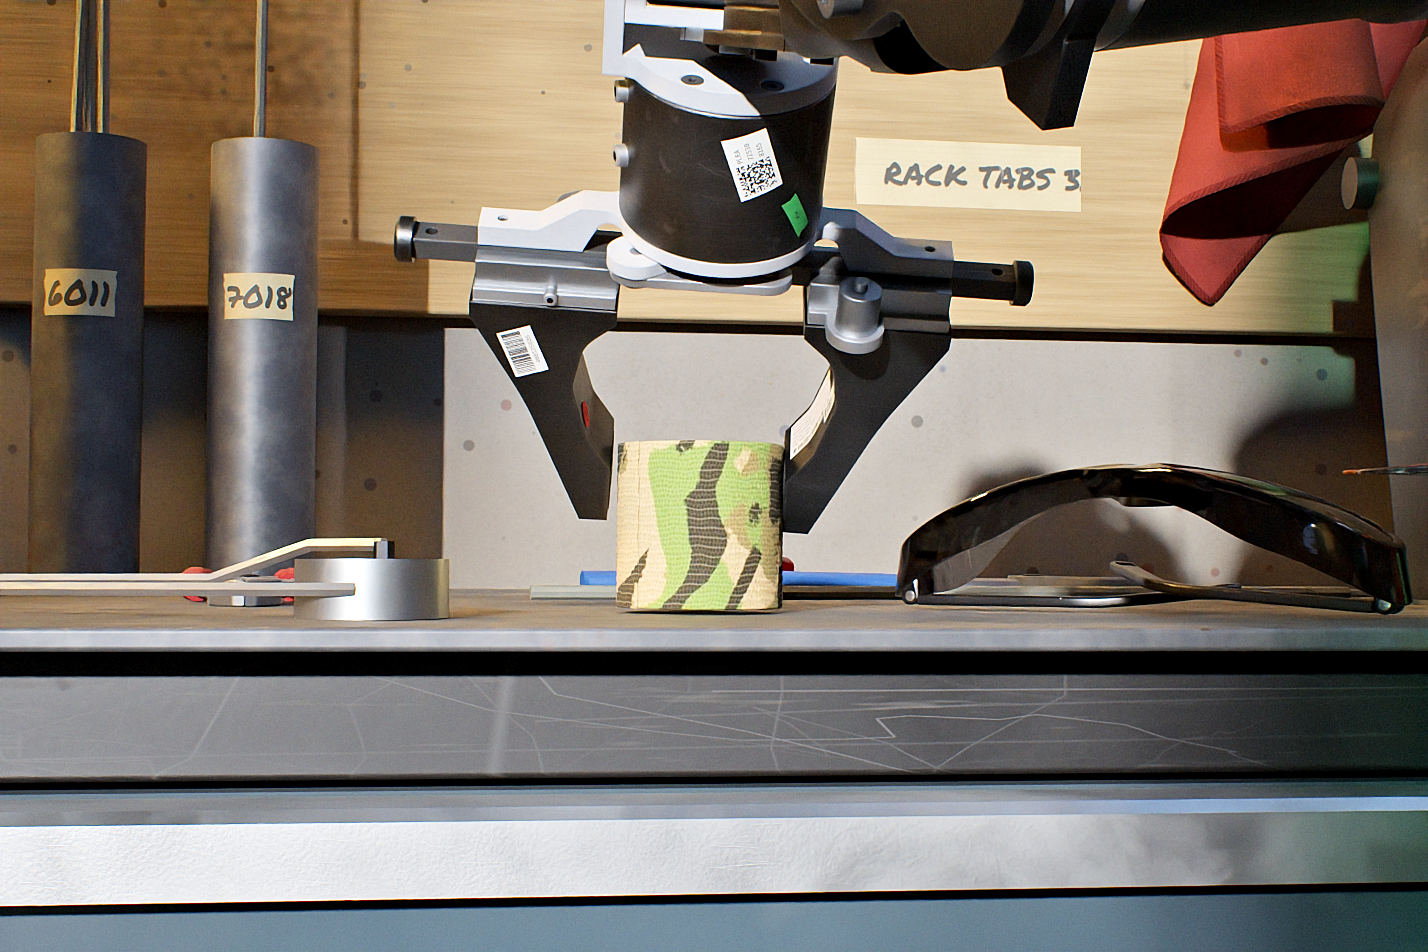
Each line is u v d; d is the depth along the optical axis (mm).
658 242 524
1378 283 887
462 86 1006
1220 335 1076
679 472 576
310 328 873
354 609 511
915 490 1050
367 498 1011
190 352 1003
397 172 1000
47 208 852
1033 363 1061
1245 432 1075
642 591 581
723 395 1038
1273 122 989
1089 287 1046
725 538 576
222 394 859
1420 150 838
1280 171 1059
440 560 525
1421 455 843
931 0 288
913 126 1037
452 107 1005
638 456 584
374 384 1014
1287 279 1061
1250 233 1056
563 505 1025
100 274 850
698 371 1037
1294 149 984
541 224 544
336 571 513
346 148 997
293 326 864
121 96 984
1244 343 1077
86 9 897
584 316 552
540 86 1012
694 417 1035
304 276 870
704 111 494
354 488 1011
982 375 1057
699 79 495
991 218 1040
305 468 869
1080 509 1061
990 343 1058
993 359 1058
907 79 1038
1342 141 975
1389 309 873
